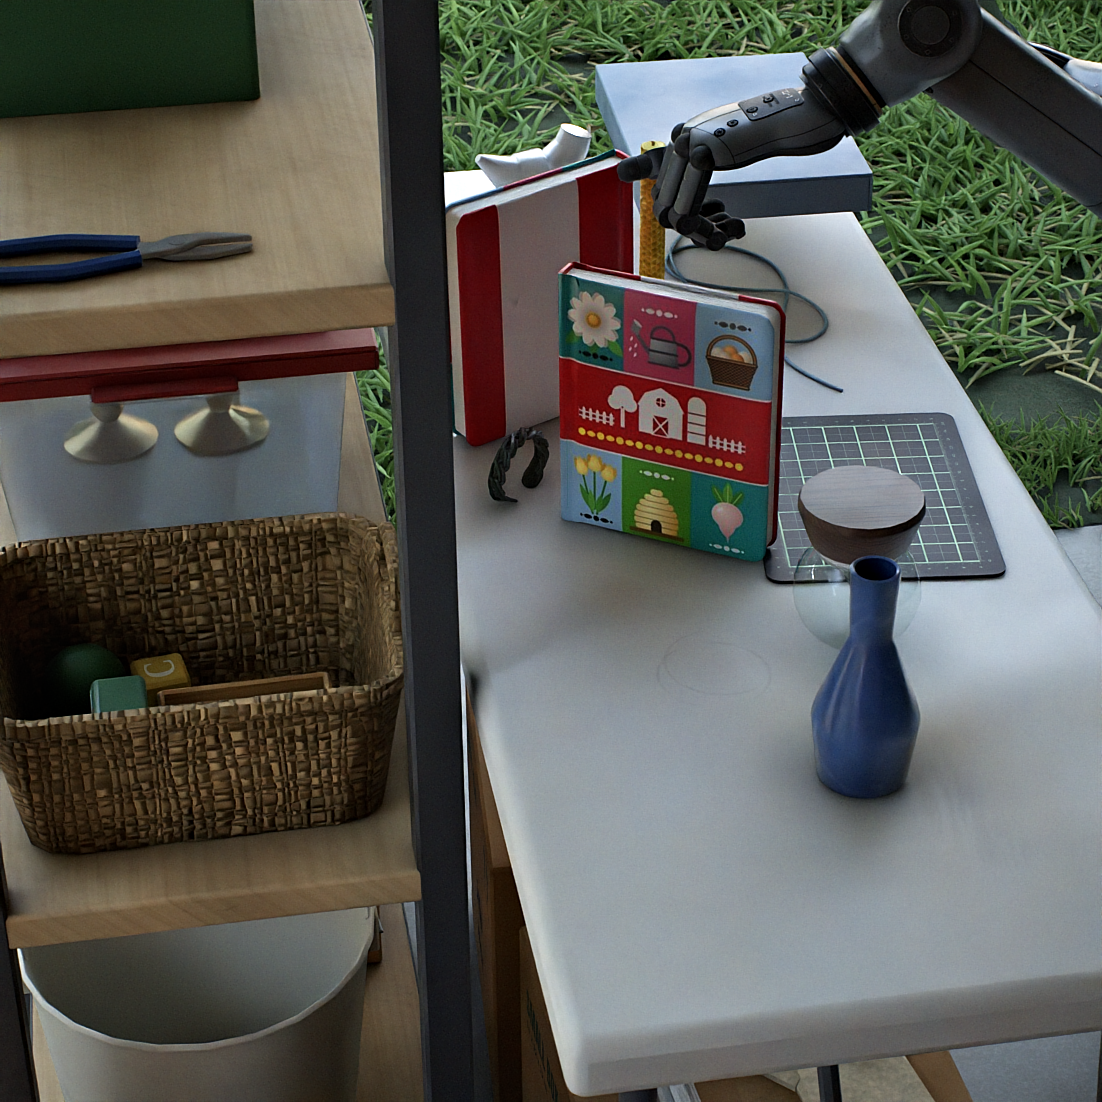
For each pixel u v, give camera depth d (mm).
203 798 1874
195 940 2294
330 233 1684
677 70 2441
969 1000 1537
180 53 1840
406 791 1952
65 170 1769
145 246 1647
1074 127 1834
